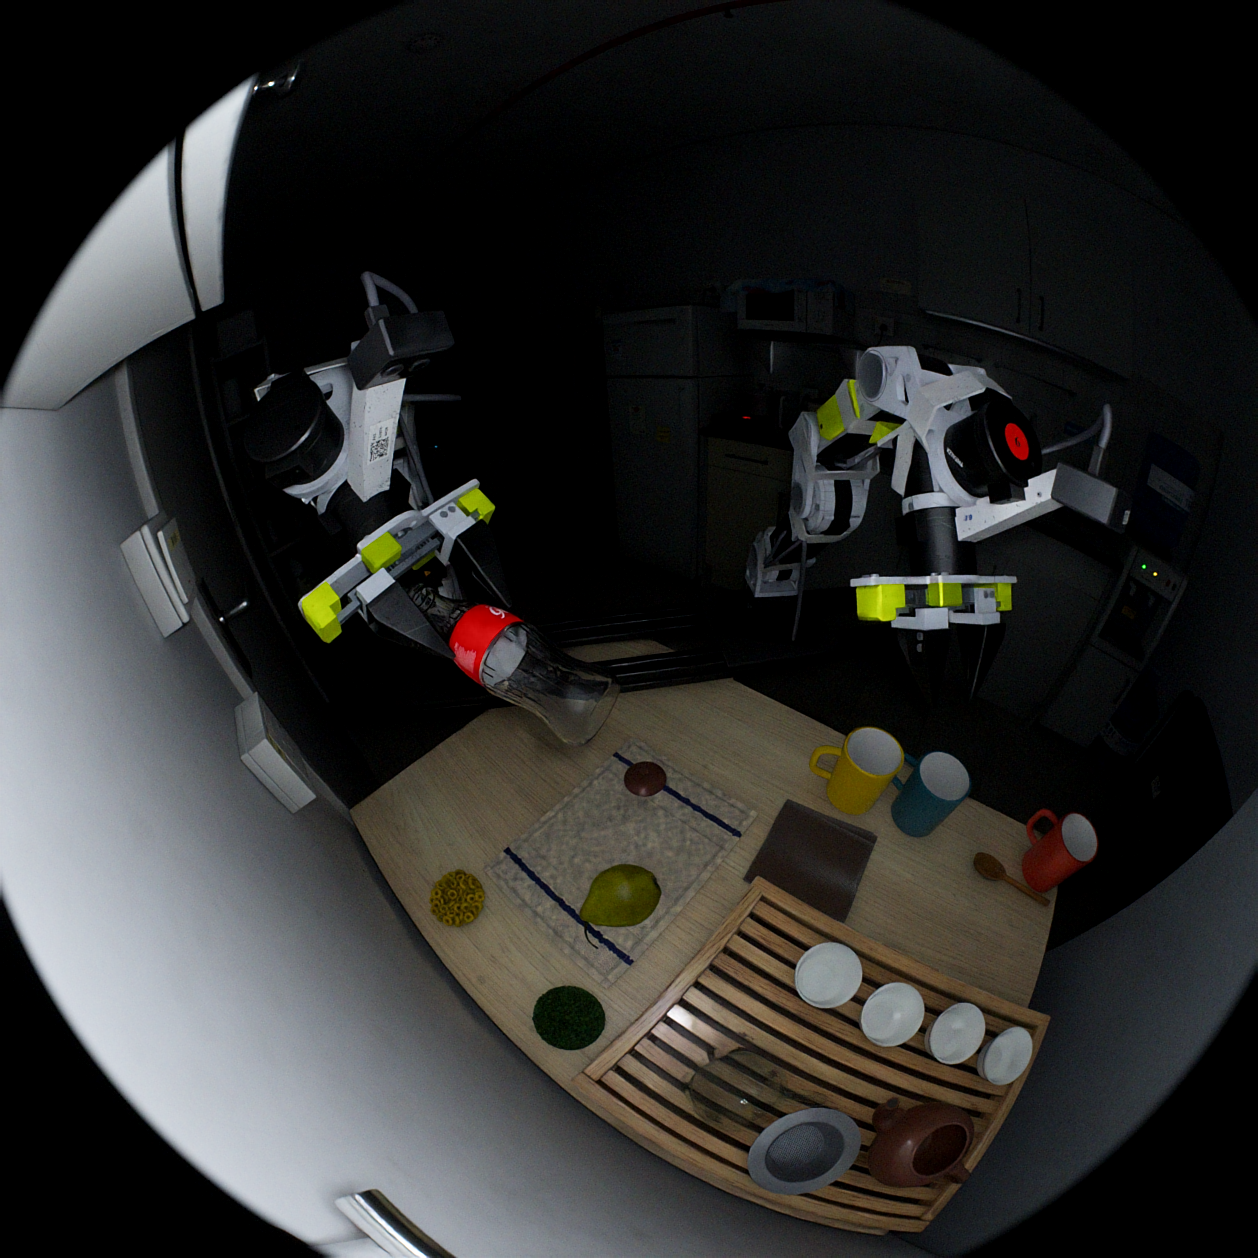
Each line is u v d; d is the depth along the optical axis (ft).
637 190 5.070
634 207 5.380
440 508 0.911
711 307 4.853
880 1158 0.346
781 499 5.436
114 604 0.360
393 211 4.590
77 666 0.201
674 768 1.811
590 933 1.254
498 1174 0.258
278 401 0.511
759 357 5.729
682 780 1.760
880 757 1.587
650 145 3.920
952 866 1.296
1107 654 3.157
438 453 10.518
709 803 1.664
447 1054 0.599
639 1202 0.330
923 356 0.757
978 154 1.498
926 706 4.973
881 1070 0.654
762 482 5.619
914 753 4.417
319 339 6.761
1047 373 3.188
